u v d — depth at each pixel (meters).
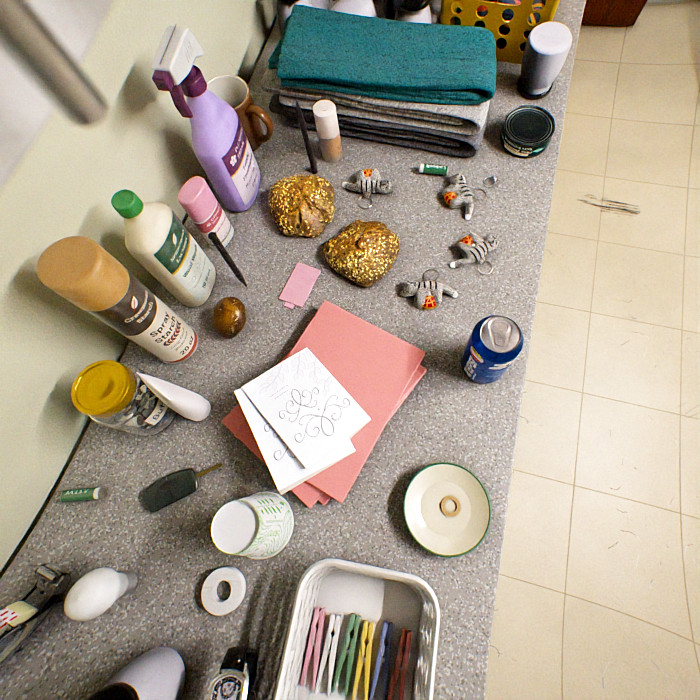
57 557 0.597
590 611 1.332
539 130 0.773
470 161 0.793
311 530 0.593
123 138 0.626
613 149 1.912
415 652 0.538
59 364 0.601
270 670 0.542
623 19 2.108
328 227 0.758
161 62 0.538
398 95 0.723
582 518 1.417
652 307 1.655
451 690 0.528
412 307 0.700
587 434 1.506
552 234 1.782
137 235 0.559
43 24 0.120
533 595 1.350
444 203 0.765
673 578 1.356
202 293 0.697
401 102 0.731
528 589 1.356
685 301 1.658
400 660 0.527
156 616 0.567
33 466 0.603
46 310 0.565
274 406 0.591
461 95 0.706
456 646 0.542
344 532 0.590
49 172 0.534
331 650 0.534
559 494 1.444
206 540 0.594
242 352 0.685
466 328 0.683
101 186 0.606
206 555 0.588
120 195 0.534
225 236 0.739
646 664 1.293
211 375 0.674
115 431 0.651
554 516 1.422
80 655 0.561
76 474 0.632
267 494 0.594
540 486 1.455
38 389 0.580
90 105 0.133
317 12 0.759
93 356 0.656
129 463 0.634
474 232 0.743
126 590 0.558
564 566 1.373
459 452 0.619
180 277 0.636
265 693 0.535
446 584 0.564
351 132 0.815
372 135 0.810
